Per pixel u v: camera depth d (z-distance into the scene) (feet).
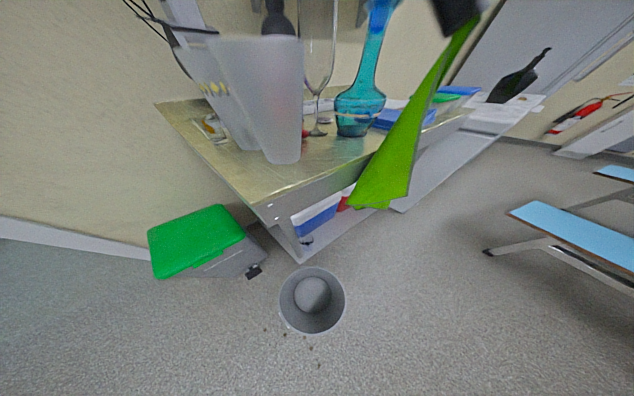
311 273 2.538
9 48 0.806
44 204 1.297
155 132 1.385
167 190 1.820
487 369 1.916
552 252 2.271
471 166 5.767
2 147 0.997
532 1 2.703
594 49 2.617
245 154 0.857
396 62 2.521
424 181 2.856
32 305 2.503
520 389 1.794
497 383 1.830
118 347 2.110
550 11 2.654
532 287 2.613
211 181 2.081
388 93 2.989
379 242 3.320
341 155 0.832
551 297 2.498
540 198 4.344
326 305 2.443
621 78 4.917
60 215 1.410
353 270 2.870
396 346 2.083
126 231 1.884
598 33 2.511
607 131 5.252
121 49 0.996
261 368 1.946
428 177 2.753
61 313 2.415
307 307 2.426
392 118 1.180
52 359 2.030
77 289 2.679
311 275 2.682
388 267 2.904
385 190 0.925
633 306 2.392
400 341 2.121
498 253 2.889
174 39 0.844
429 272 2.825
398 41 2.243
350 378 1.874
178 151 1.598
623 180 2.919
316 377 1.883
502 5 3.123
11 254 3.211
